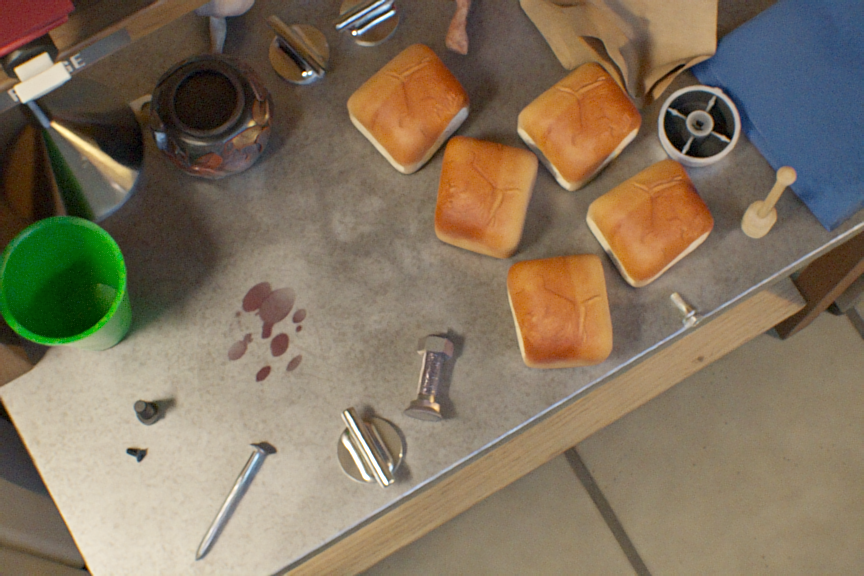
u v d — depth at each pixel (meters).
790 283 1.720
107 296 1.055
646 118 1.092
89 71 1.105
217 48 1.097
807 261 1.078
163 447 1.034
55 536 1.673
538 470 1.829
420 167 1.084
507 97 1.097
